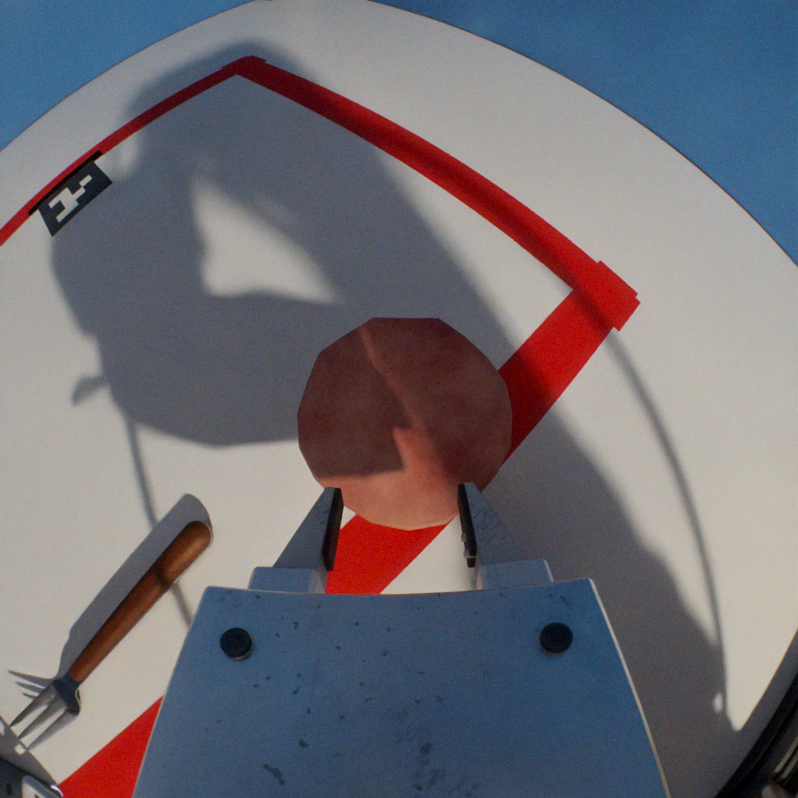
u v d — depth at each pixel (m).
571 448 0.187
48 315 0.193
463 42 0.318
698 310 0.221
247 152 0.240
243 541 0.165
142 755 0.122
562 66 0.300
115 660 0.139
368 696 0.053
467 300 0.208
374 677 0.056
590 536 0.174
